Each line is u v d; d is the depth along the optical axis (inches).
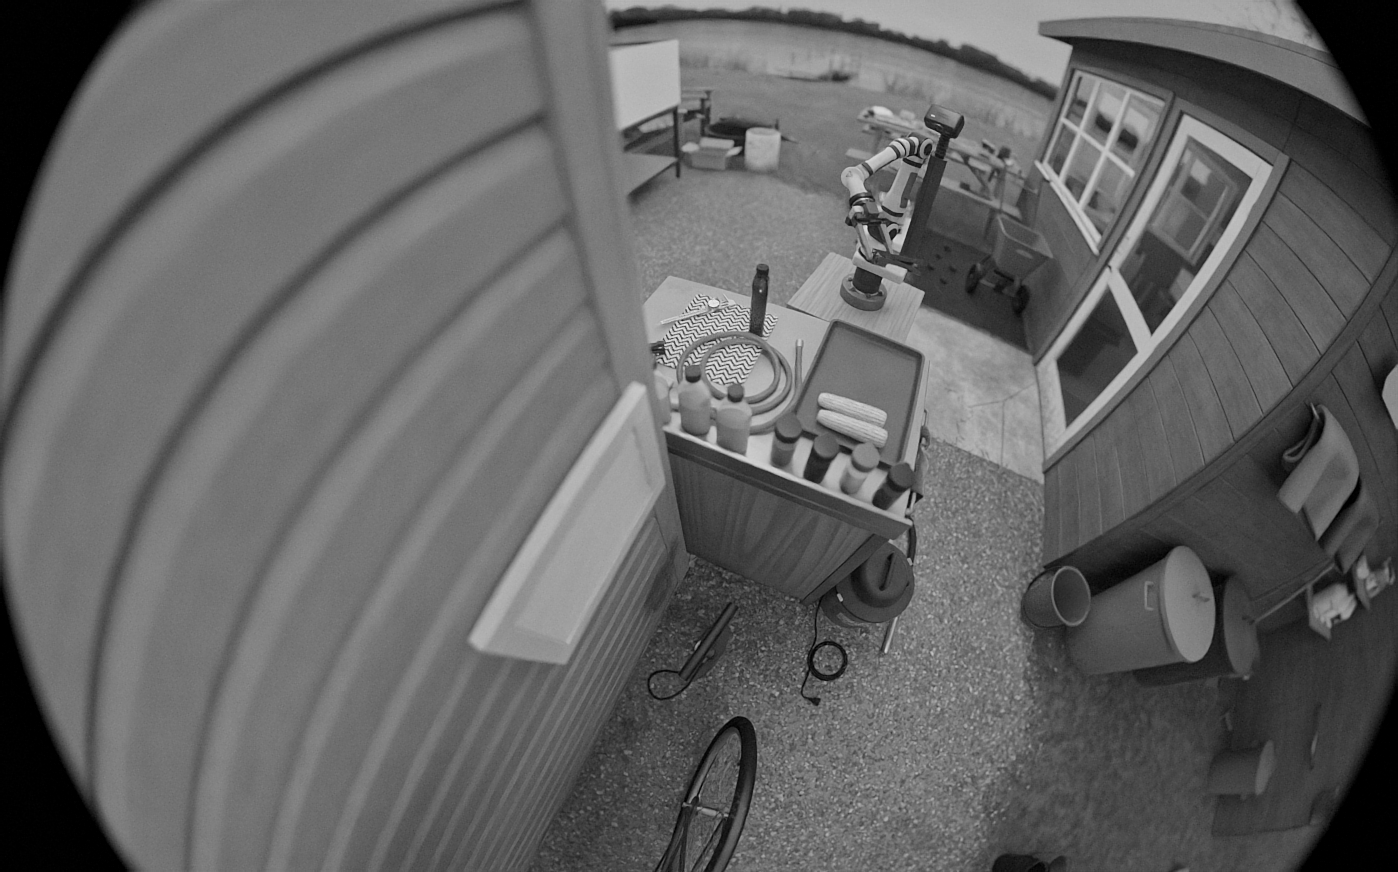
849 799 44.53
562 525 18.74
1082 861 27.12
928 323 98.49
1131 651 37.38
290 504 6.54
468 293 10.43
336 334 6.83
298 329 5.89
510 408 14.54
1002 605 59.74
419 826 12.92
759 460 35.74
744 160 156.67
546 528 17.96
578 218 13.22
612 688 45.76
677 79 109.36
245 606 5.41
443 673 14.01
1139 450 43.49
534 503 17.95
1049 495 68.98
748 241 116.71
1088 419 61.46
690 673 35.20
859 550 37.23
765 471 32.81
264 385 5.34
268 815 3.92
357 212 6.06
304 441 6.70
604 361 19.57
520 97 8.46
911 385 40.38
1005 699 50.45
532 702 23.88
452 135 7.32
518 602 16.79
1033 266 86.47
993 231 134.63
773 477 33.03
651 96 103.07
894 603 49.19
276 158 3.58
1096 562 53.39
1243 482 24.07
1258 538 25.22
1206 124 19.40
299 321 5.88
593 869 37.73
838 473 35.05
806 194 137.61
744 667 56.86
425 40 5.13
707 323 44.82
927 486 73.14
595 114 11.12
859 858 38.48
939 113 29.64
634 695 54.25
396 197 7.16
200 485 3.99
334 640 8.24
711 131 167.23
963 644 56.76
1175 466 34.09
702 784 46.04
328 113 4.12
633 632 45.03
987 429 80.38
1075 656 50.40
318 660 7.57
